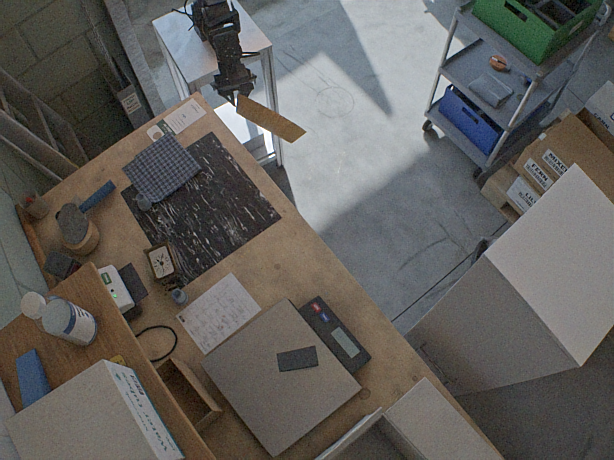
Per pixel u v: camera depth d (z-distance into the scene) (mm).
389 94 2612
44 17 1474
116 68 1942
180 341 1230
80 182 1430
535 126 2533
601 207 891
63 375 672
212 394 1174
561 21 1712
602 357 1995
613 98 1988
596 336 782
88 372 561
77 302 721
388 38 2795
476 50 2110
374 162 2433
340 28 2831
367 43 2776
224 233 1352
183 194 1403
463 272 2192
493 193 2265
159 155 1451
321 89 2628
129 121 2061
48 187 2052
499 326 968
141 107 1933
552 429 1873
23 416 532
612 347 2012
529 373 964
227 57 1014
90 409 542
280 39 2795
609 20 2983
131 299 1185
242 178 1422
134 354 689
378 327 1242
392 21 2861
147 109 2290
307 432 1086
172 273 1249
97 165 1453
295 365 1130
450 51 2757
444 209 2324
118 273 1227
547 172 1844
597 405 1901
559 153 1721
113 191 1414
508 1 1534
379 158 2442
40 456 511
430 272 2195
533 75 1598
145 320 1252
